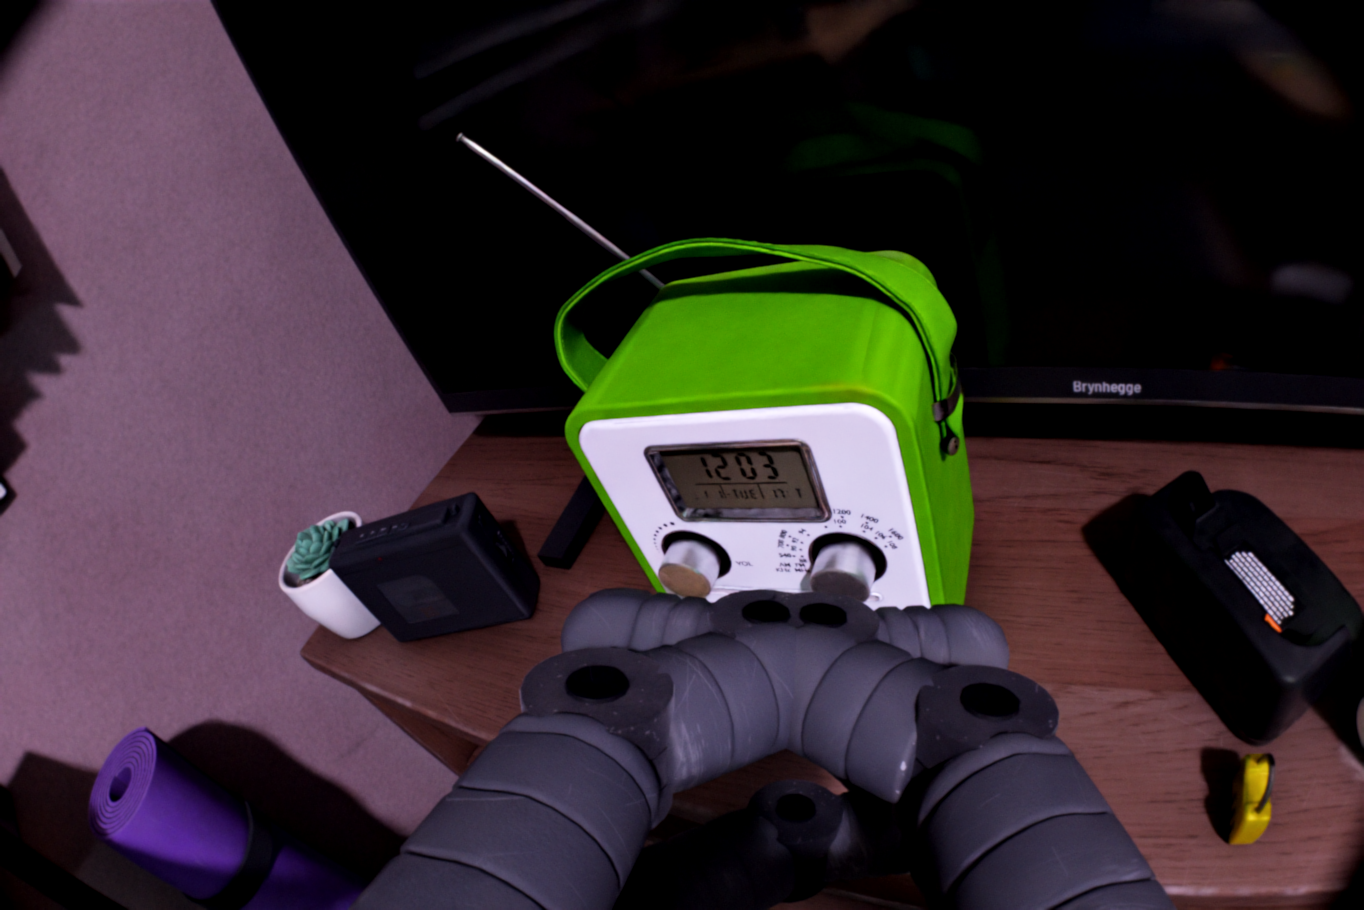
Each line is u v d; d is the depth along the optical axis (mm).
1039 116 228
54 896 311
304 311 657
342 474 709
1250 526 262
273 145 596
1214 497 284
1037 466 373
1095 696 263
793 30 249
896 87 249
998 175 256
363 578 426
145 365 513
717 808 301
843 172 290
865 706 79
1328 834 156
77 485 460
